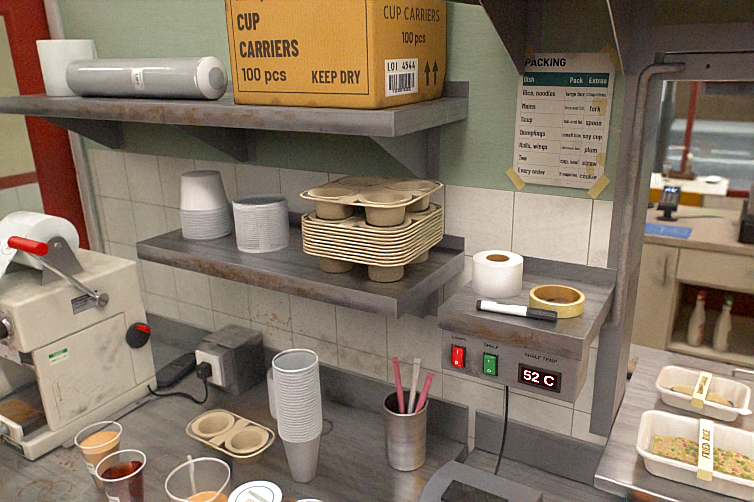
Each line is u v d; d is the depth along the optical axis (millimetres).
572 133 1087
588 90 1050
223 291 1729
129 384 1584
